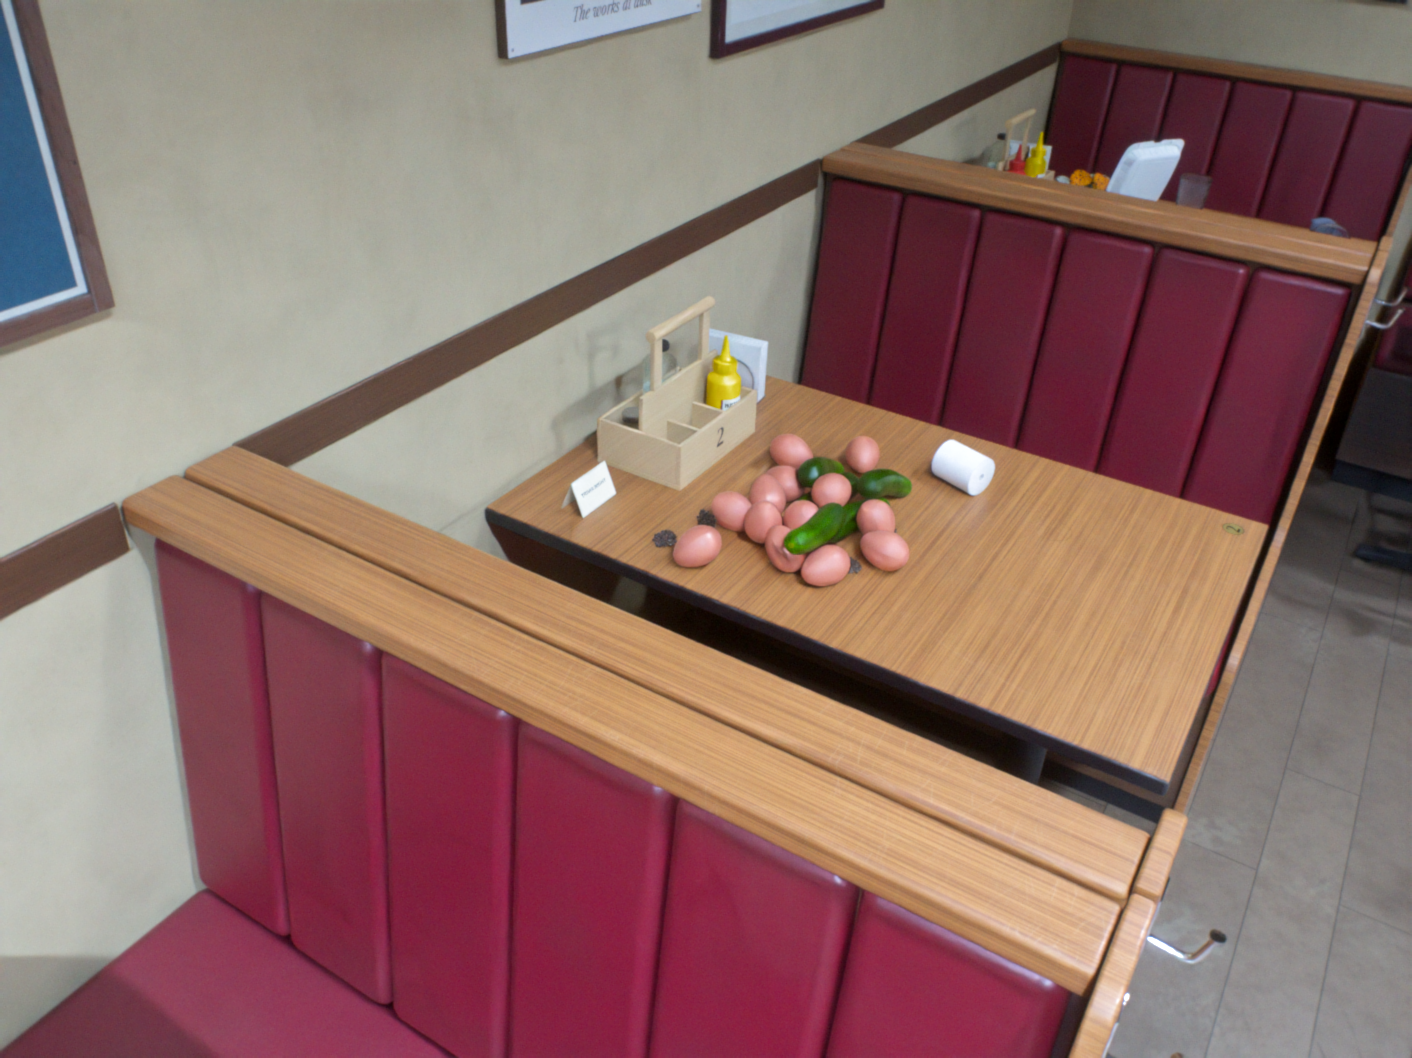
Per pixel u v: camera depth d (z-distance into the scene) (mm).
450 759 1159
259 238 1351
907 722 2586
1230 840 2327
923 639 1639
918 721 2578
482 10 1540
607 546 1806
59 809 1362
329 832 1329
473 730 1123
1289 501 2238
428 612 1137
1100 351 2377
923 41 2831
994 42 3263
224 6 1219
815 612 1683
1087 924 853
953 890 875
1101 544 1859
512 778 1135
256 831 1418
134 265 1225
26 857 1343
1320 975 2067
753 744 999
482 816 1163
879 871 893
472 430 1805
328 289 1465
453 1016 1326
